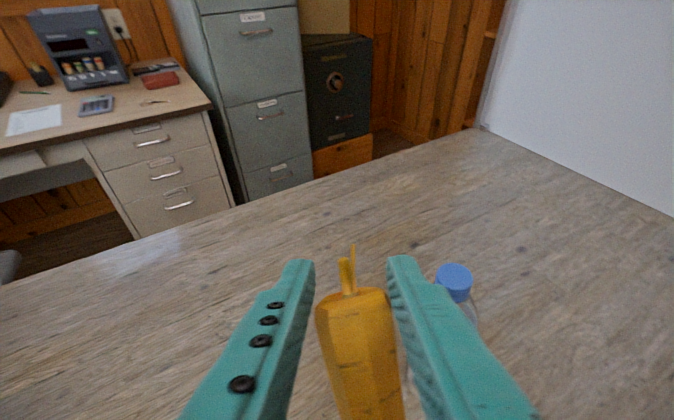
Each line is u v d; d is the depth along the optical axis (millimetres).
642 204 650
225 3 1084
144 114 1078
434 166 771
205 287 514
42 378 411
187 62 1575
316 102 1705
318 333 130
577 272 524
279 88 1343
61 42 1153
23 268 1553
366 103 1881
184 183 1305
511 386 58
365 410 120
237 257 562
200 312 480
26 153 989
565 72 691
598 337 439
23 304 496
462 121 1552
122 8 1425
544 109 756
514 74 788
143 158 1172
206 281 523
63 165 1588
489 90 843
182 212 1371
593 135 687
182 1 1156
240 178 1501
